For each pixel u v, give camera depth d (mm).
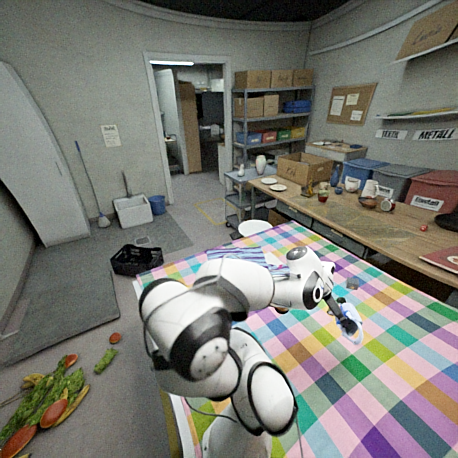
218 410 868
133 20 3245
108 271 2798
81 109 3322
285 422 553
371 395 915
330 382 939
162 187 4325
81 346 2099
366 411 879
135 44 3320
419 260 1554
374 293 1315
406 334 1116
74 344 2121
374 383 946
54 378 1826
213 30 3678
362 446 820
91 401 1763
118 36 3227
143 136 3814
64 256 3224
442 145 3284
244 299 455
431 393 950
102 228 3841
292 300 668
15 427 1715
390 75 3563
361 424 854
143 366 1922
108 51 3230
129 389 1792
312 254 704
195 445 804
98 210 3975
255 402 562
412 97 3416
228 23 3730
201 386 459
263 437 732
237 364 534
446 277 1432
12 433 1699
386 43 3578
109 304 2369
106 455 1562
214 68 13306
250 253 1634
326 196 2319
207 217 4063
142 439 1578
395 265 2157
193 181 5653
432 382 977
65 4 3015
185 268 1535
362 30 3785
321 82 4415
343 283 1384
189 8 6884
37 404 1743
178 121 5445
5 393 1915
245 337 664
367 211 2147
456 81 3165
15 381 1960
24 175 2958
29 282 2826
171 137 6224
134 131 3723
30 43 3000
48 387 1792
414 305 1251
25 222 3407
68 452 1609
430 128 3333
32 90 3099
